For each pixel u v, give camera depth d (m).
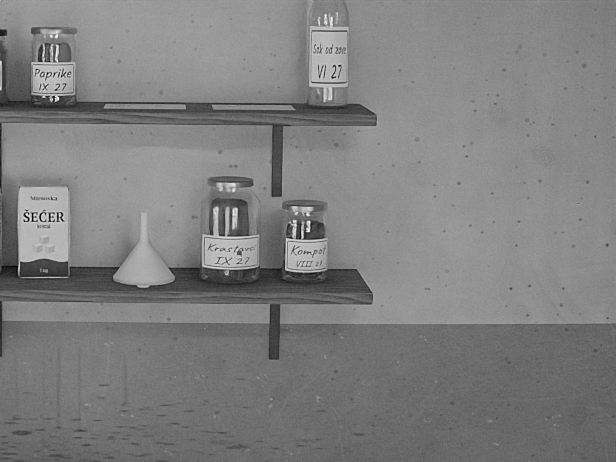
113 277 2.834
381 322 2.974
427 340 2.975
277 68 2.943
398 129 2.946
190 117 2.710
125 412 2.997
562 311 2.965
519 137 2.943
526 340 2.971
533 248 2.958
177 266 2.974
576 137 2.940
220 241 2.791
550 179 2.947
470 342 2.973
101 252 2.975
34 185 2.863
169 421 2.996
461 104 2.941
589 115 2.937
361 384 2.983
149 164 2.961
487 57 2.933
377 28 2.934
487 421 2.984
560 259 2.958
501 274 2.962
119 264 2.976
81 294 2.737
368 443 2.992
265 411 2.991
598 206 2.949
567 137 2.941
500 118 2.941
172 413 2.995
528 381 2.976
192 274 2.897
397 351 2.977
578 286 2.961
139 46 2.945
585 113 2.937
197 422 2.995
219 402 2.992
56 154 2.963
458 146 2.946
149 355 2.988
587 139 2.940
